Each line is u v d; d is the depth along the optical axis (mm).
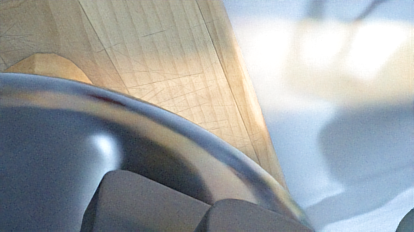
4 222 68
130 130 85
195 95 292
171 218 67
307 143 366
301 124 352
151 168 81
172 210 69
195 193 82
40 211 71
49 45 254
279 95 331
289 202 99
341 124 357
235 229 59
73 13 244
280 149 366
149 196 69
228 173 89
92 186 76
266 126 341
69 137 80
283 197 98
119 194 66
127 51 265
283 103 336
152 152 83
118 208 64
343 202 421
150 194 69
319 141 366
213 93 293
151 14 252
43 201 72
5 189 71
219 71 282
